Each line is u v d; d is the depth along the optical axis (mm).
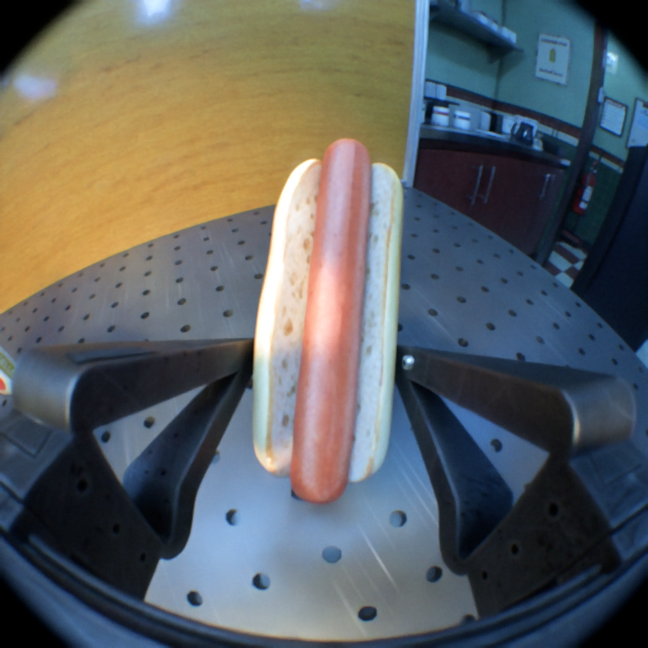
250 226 446
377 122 472
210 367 66
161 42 215
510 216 1208
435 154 774
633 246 720
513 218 1234
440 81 1195
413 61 387
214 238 422
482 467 57
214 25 230
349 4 264
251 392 230
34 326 286
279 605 115
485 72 1200
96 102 229
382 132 493
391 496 169
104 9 117
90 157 283
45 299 333
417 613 107
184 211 437
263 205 505
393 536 149
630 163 662
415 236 429
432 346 264
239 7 219
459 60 1100
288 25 272
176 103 302
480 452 60
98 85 211
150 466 53
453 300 312
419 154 754
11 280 300
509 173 981
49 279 357
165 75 259
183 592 113
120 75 221
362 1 263
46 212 287
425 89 1095
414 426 78
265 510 163
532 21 687
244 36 264
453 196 942
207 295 320
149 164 349
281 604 116
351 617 109
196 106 321
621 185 797
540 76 957
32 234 289
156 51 222
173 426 65
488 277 348
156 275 356
